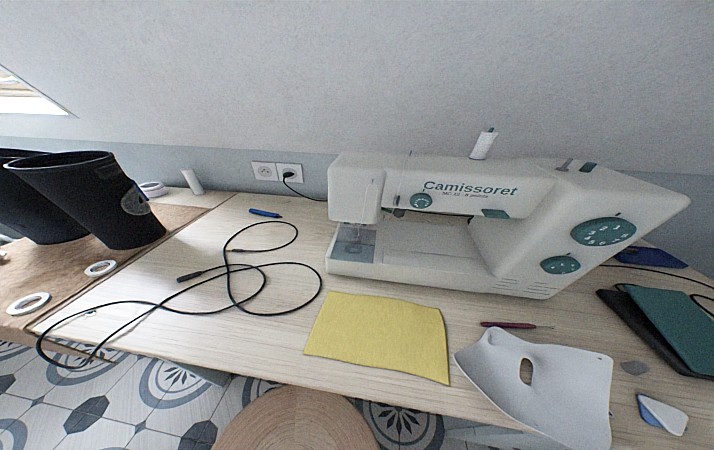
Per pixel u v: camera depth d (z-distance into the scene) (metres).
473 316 0.375
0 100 0.738
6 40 0.462
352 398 0.781
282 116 0.553
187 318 0.363
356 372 0.297
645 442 0.241
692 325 0.325
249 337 0.337
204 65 0.453
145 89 0.533
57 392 0.782
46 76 0.537
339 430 0.418
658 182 0.572
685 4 0.284
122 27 0.405
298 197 0.782
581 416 0.250
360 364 0.304
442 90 0.434
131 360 0.878
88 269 0.445
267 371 0.297
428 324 0.359
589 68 0.365
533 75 0.386
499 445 0.589
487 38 0.346
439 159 0.351
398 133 0.553
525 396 0.271
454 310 0.385
